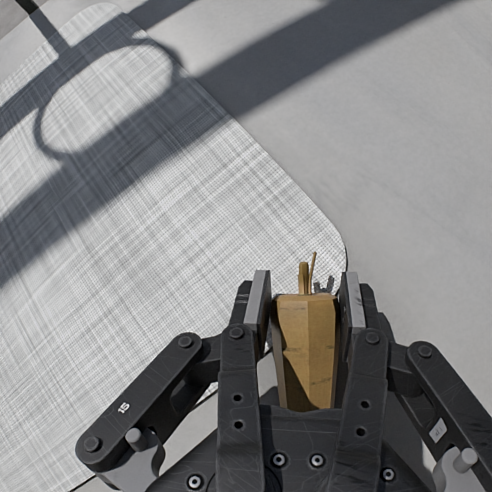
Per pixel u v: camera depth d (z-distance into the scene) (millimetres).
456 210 170
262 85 199
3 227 212
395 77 187
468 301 162
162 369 112
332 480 71
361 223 177
